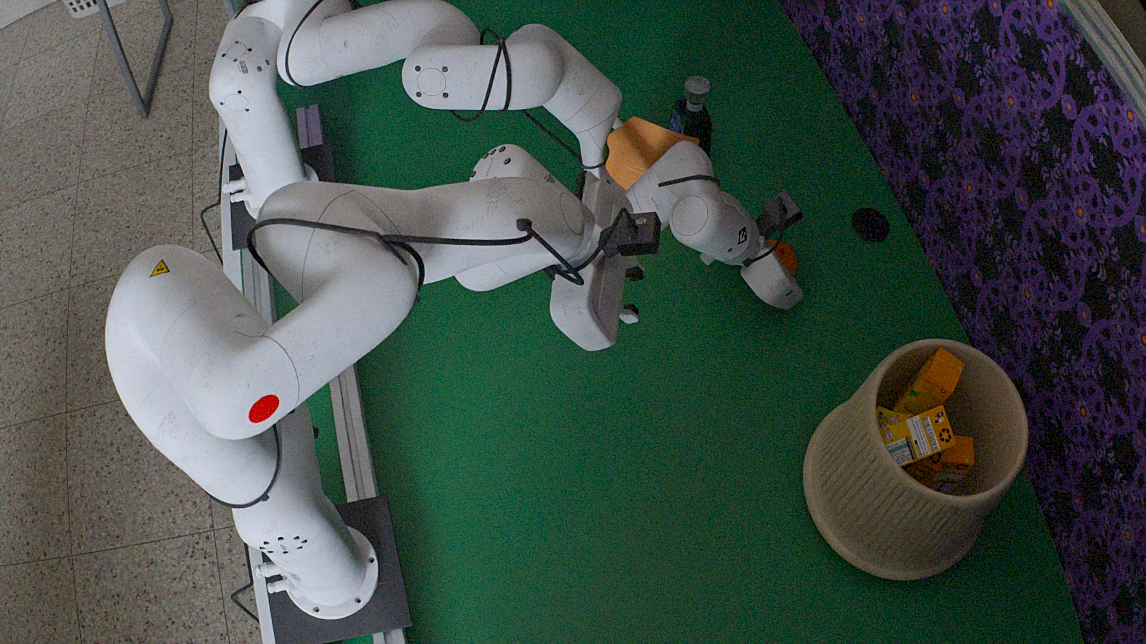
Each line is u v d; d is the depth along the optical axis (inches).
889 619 45.90
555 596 46.76
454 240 26.84
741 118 63.51
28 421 85.44
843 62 62.59
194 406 24.39
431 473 50.12
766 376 53.27
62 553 78.43
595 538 48.36
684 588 46.99
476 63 43.25
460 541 48.20
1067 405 44.88
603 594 46.83
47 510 80.58
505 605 46.49
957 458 44.78
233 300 25.68
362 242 26.12
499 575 47.30
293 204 26.95
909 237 58.54
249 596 77.49
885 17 55.07
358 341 26.47
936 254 56.44
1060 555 46.99
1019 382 49.54
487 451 50.81
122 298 26.02
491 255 32.21
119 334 26.30
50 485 81.96
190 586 77.68
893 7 53.71
